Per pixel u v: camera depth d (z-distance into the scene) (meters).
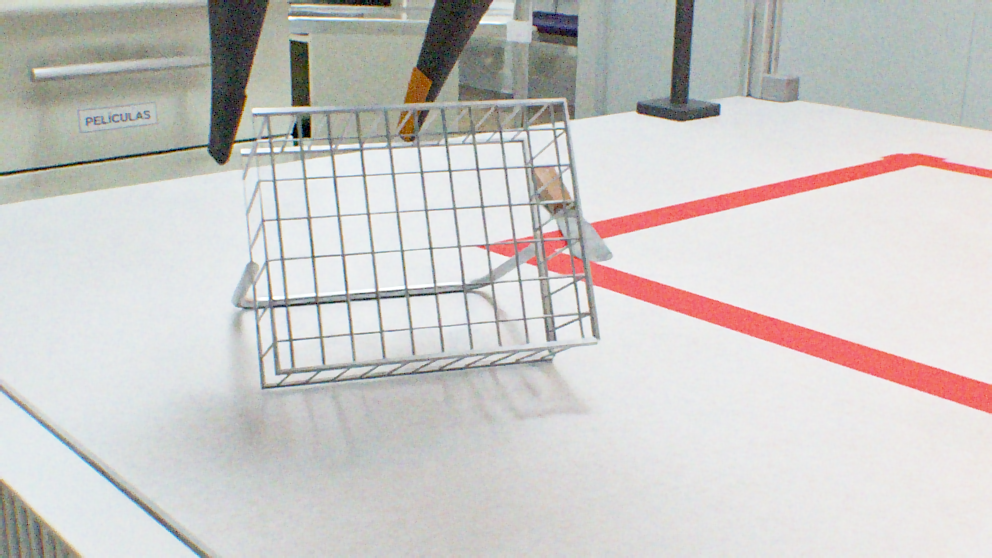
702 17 2.083
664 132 1.112
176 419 0.495
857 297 0.661
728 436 0.488
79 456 0.472
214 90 0.481
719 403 0.520
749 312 0.634
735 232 0.785
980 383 0.546
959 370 0.561
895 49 1.831
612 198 0.867
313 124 3.351
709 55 2.087
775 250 0.746
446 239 0.758
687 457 0.469
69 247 0.728
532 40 5.501
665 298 0.653
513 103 0.513
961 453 0.477
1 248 0.723
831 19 1.901
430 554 0.397
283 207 0.827
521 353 0.572
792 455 0.472
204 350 0.569
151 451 0.467
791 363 0.566
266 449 0.470
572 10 5.738
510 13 2.222
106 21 1.029
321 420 0.496
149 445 0.472
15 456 0.467
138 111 1.068
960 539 0.412
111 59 1.040
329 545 0.402
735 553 0.401
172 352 0.566
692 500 0.436
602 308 0.637
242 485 0.441
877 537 0.413
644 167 0.968
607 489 0.443
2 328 0.593
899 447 0.481
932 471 0.461
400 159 0.982
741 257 0.731
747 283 0.682
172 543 0.407
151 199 0.843
